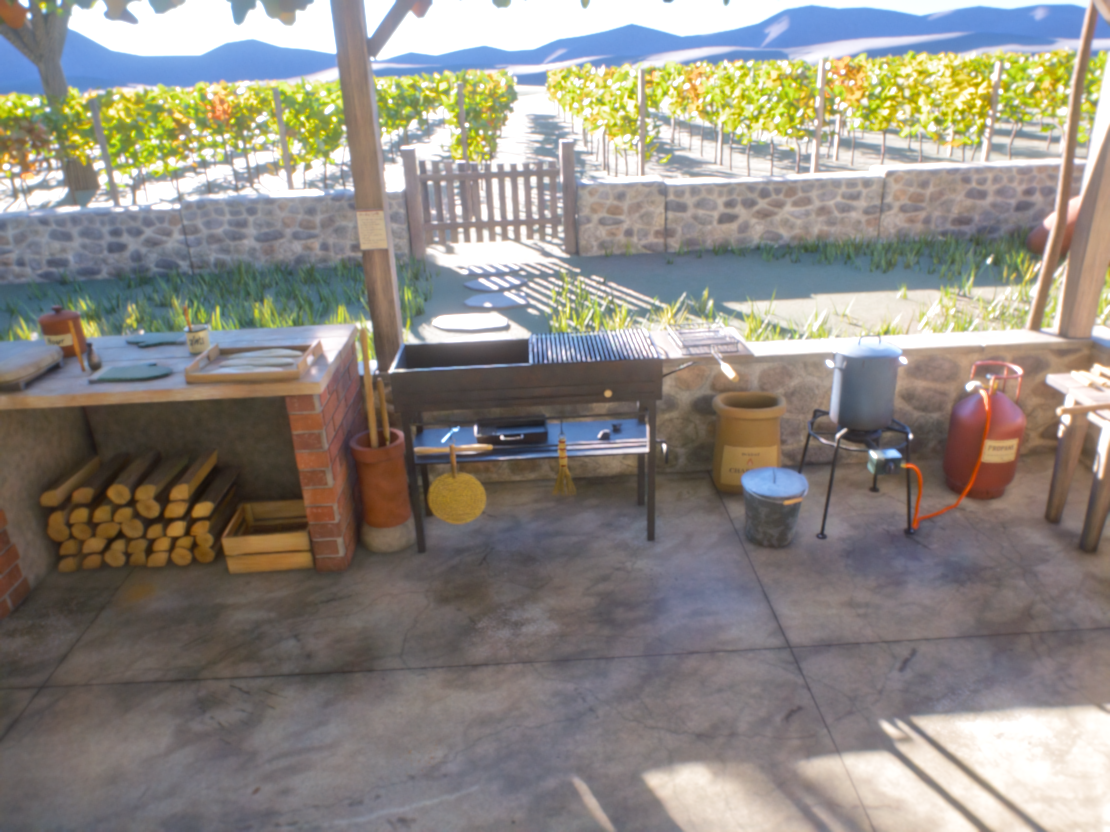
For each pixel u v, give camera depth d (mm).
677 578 3116
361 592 3111
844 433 3236
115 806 2216
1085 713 2390
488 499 3754
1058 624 2770
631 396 3104
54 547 3368
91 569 3329
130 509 3213
